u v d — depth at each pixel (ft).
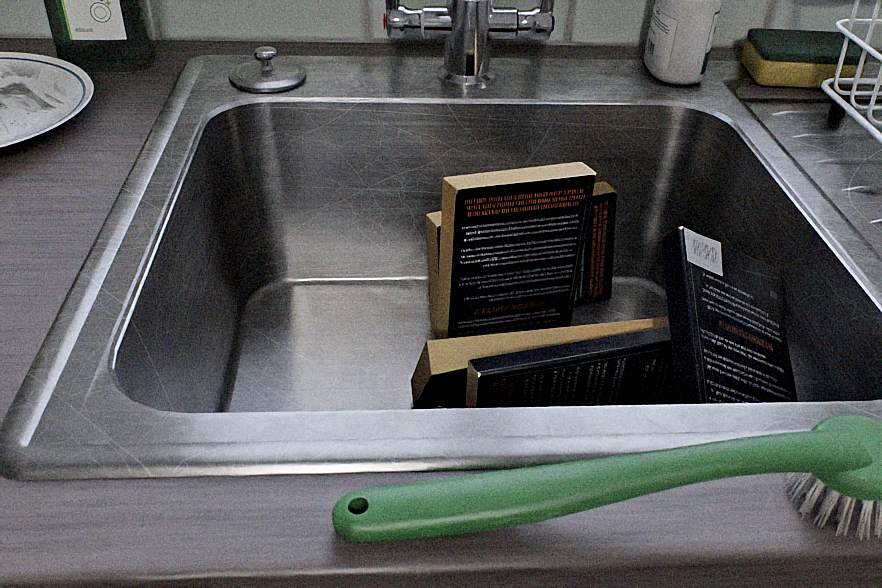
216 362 2.090
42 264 1.598
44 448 1.207
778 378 1.809
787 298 1.919
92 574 1.054
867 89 2.483
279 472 1.196
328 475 1.198
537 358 1.759
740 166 2.182
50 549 1.080
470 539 1.116
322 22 2.601
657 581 1.125
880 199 1.957
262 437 1.243
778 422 1.308
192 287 1.907
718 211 2.302
